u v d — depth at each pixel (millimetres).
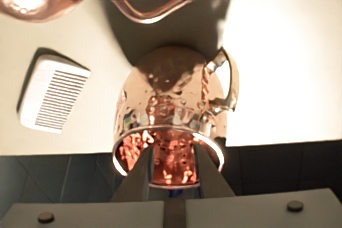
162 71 320
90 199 1464
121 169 338
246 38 350
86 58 383
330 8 315
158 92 308
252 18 333
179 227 129
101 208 149
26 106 430
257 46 356
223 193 195
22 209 149
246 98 408
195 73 323
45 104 428
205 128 302
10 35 365
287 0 315
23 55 384
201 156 245
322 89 388
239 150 1943
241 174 2104
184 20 341
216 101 304
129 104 314
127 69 390
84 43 368
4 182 938
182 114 298
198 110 304
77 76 398
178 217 136
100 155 1598
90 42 367
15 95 431
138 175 223
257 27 340
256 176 2107
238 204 145
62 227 136
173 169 371
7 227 136
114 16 343
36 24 354
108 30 355
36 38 367
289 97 401
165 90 307
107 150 496
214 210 143
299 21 330
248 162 2013
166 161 378
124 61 382
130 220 139
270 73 379
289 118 426
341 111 410
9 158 971
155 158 378
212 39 354
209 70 337
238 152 1953
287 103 408
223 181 208
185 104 302
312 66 367
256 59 367
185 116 298
